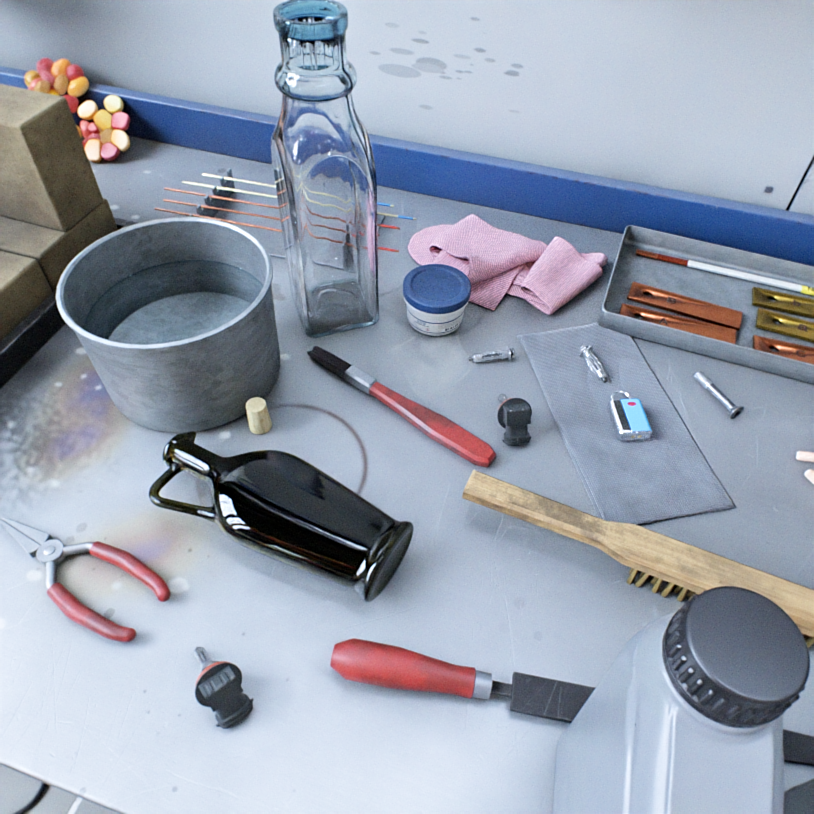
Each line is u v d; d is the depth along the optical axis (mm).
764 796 254
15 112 616
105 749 433
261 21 815
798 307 729
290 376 654
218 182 881
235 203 845
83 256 585
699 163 775
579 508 562
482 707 456
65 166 661
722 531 551
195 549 528
